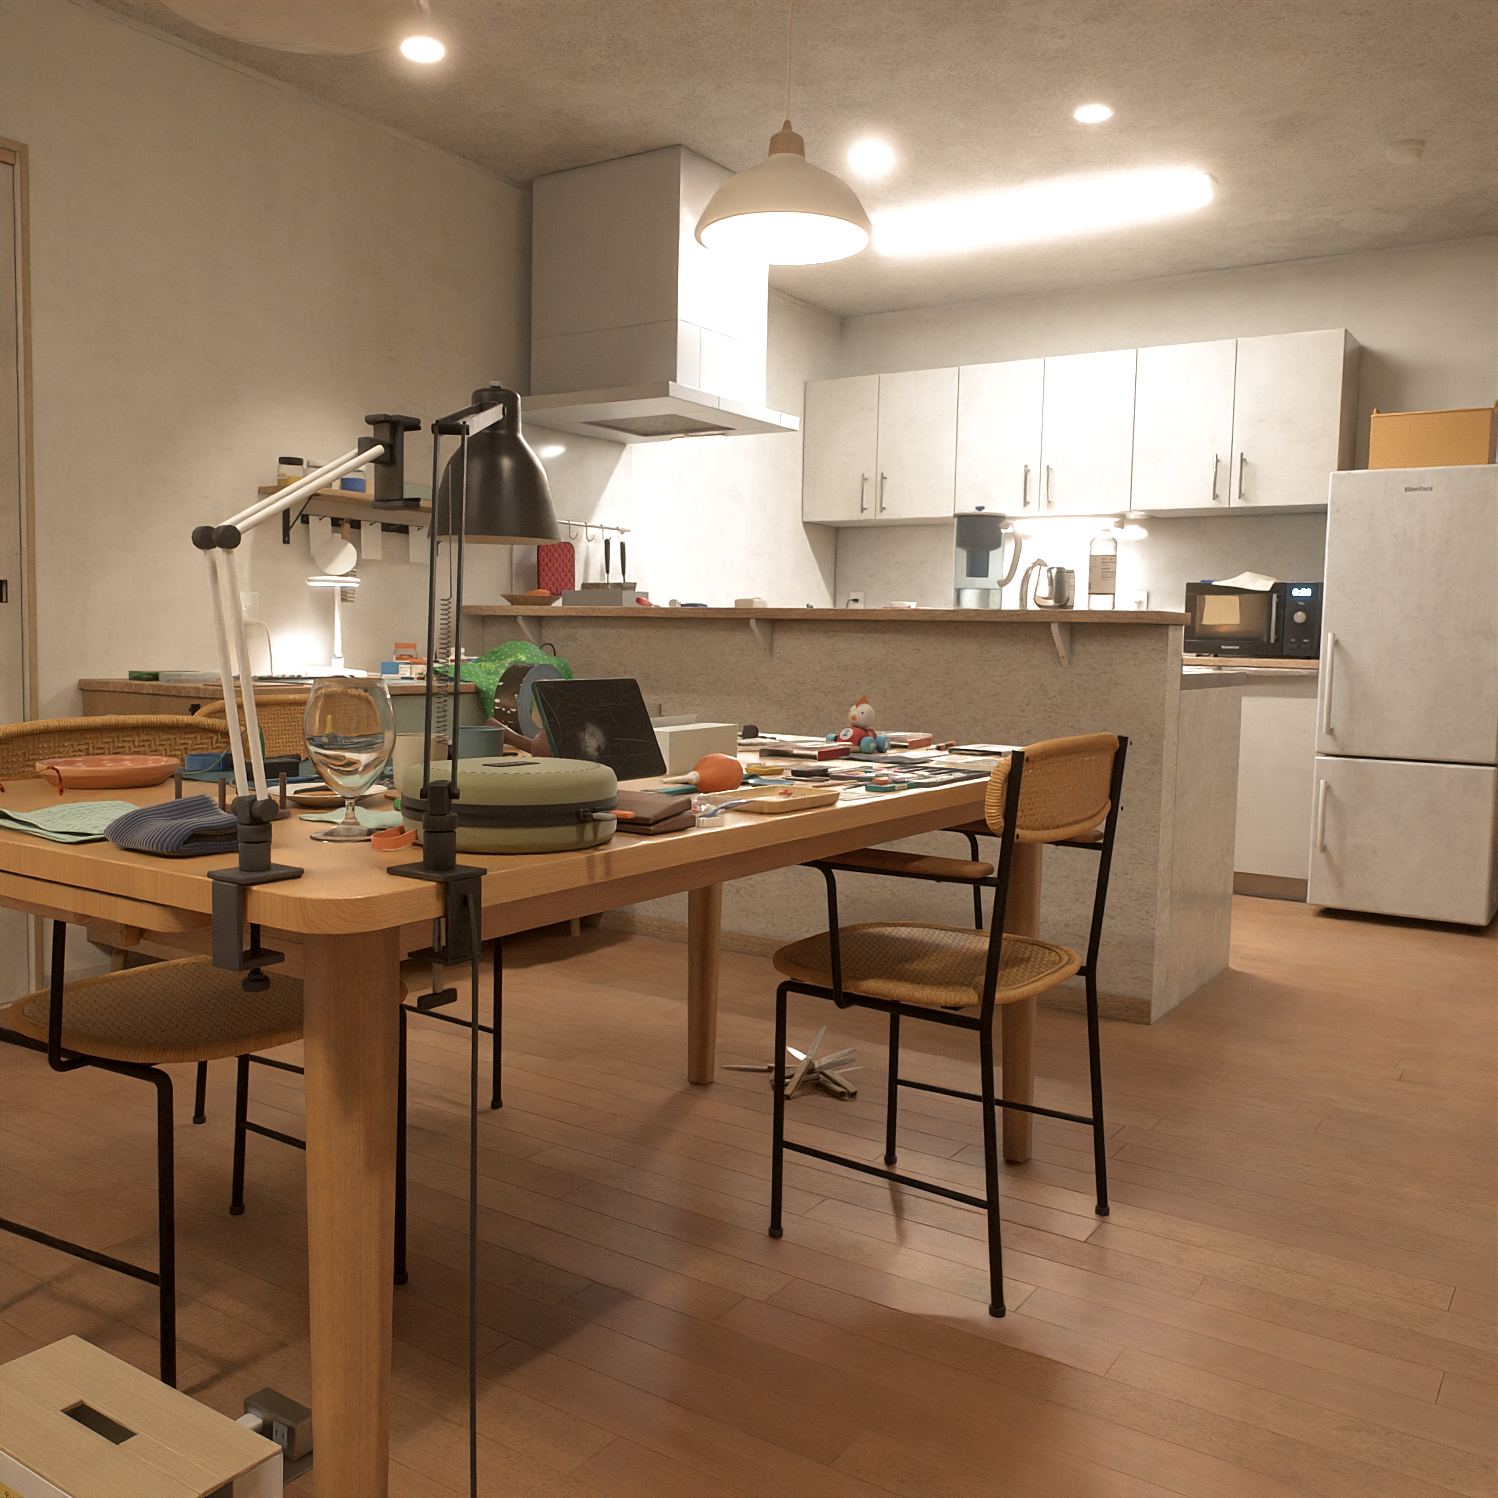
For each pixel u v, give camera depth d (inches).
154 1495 48.18
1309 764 190.73
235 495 143.74
